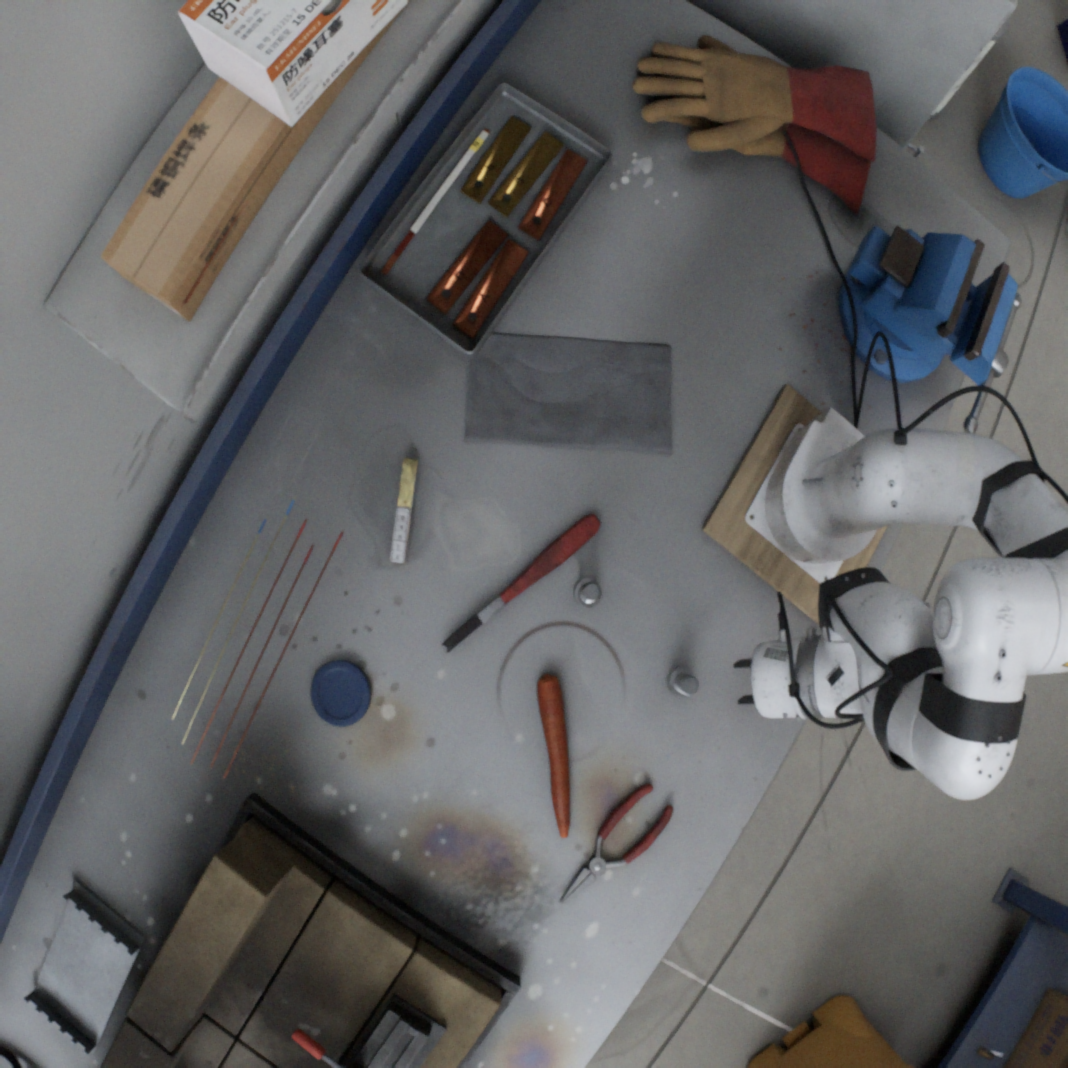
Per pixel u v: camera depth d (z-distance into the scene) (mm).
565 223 975
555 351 977
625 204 993
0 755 814
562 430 968
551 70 1012
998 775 510
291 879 869
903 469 665
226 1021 855
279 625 960
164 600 965
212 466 925
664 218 991
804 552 881
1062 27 1875
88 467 740
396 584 961
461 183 997
